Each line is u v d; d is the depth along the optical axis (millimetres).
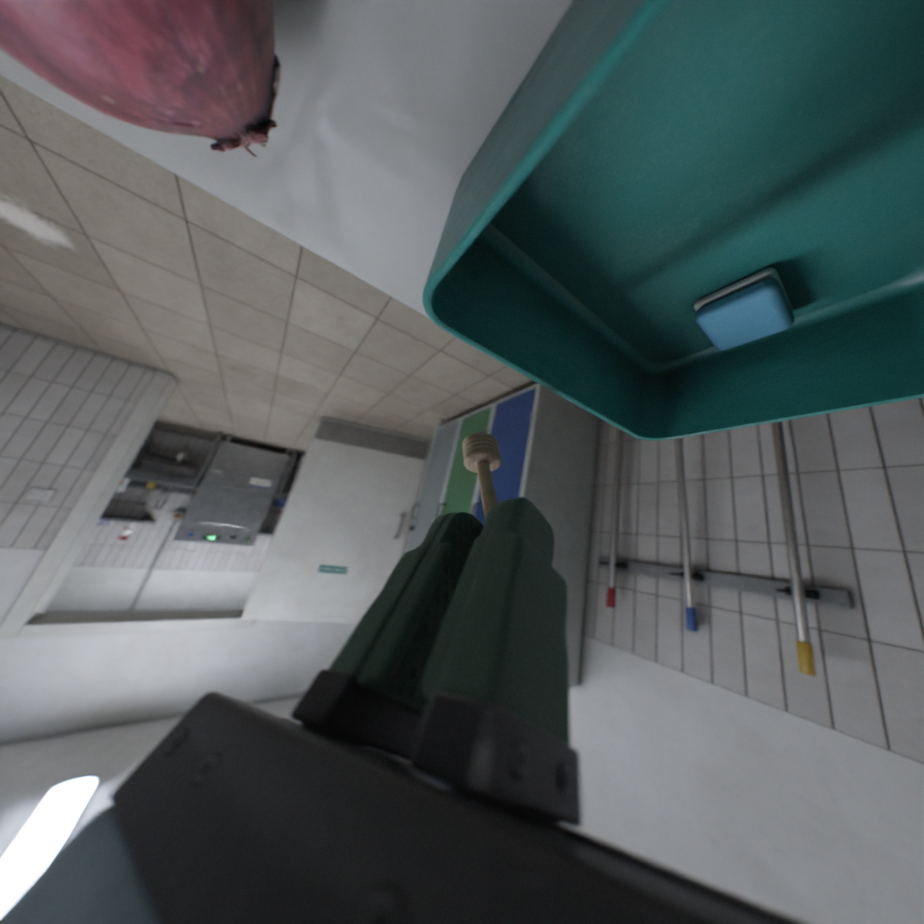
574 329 160
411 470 2530
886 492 792
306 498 2231
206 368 1816
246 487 3385
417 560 90
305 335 1355
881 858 638
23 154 754
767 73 78
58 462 1643
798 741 769
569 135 94
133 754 1465
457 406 1892
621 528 1314
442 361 1420
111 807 51
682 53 76
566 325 157
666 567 1115
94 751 1454
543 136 56
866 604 758
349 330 1280
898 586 731
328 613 2107
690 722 938
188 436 3710
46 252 1065
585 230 121
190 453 3699
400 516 2414
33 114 669
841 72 76
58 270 1146
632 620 1159
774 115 85
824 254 119
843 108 82
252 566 3897
